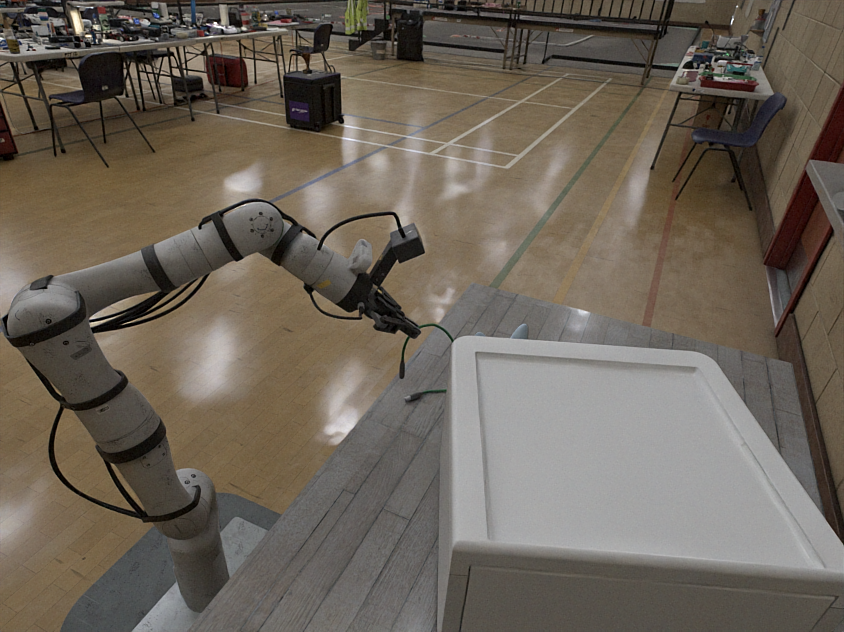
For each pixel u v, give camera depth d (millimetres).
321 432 2011
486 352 819
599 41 15107
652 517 595
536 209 4057
